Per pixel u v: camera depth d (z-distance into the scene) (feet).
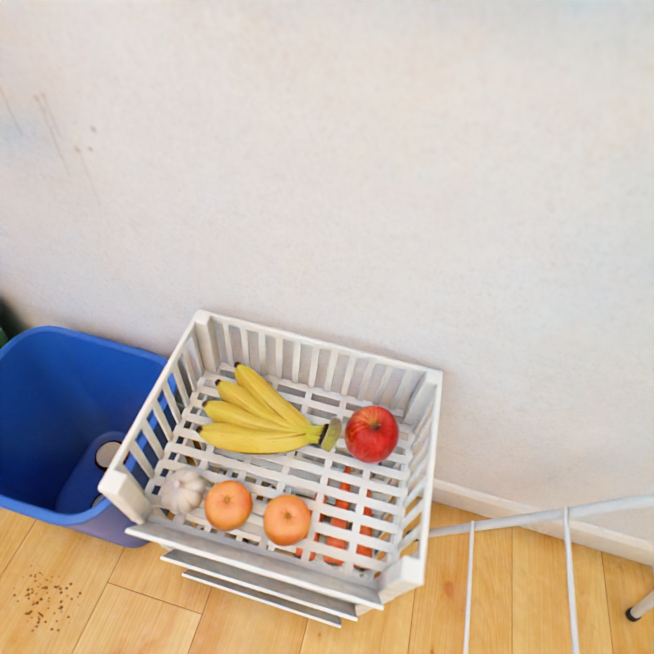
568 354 1.693
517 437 2.264
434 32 0.998
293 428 1.946
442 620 2.739
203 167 1.460
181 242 1.779
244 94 1.228
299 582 1.562
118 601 2.650
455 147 1.188
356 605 2.168
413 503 3.149
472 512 3.148
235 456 2.616
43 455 2.724
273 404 2.031
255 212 1.553
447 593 2.829
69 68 1.308
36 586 2.659
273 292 1.873
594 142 1.088
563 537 3.059
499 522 2.338
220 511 1.739
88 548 2.803
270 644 2.591
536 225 1.305
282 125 1.270
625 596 2.911
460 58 1.024
